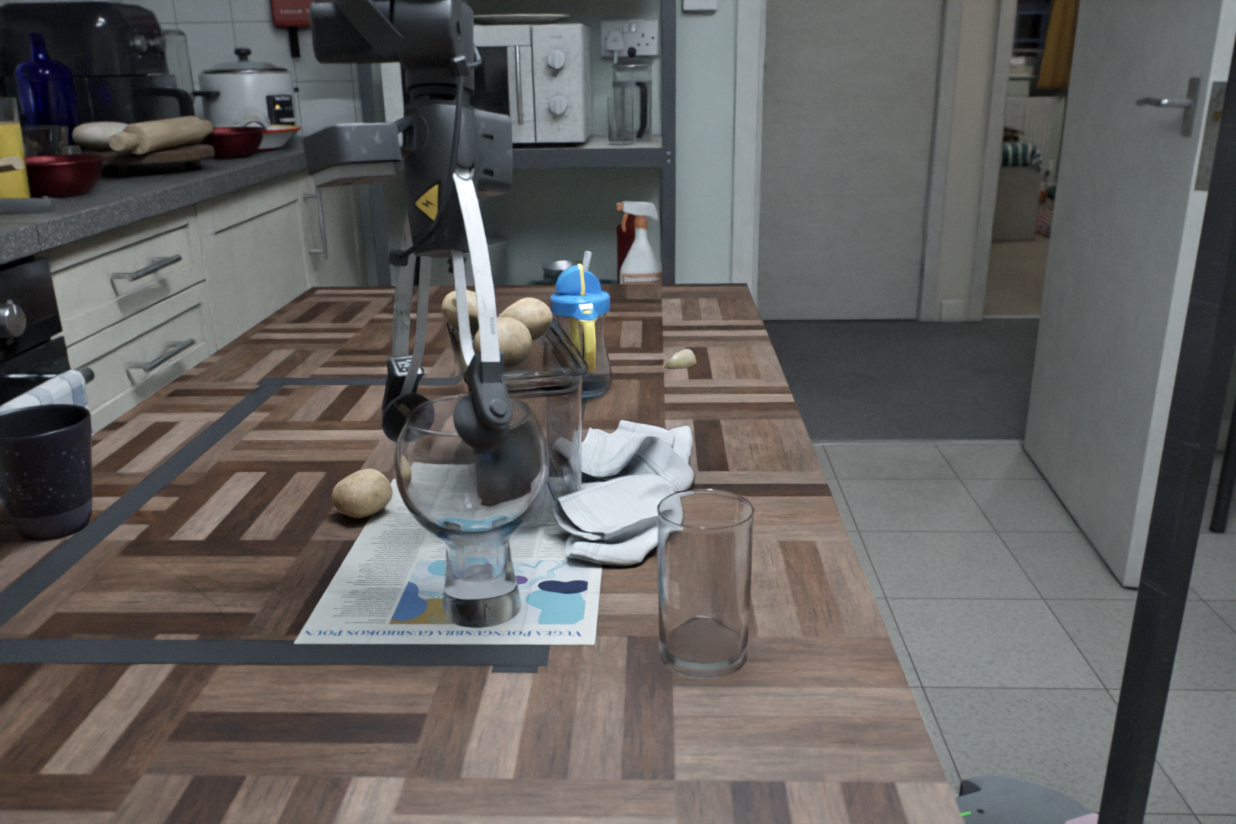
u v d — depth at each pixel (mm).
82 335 1474
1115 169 2319
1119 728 1215
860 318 4466
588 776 583
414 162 680
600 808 558
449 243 678
